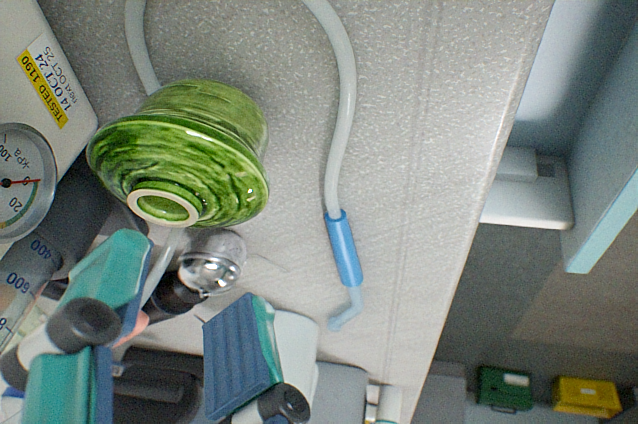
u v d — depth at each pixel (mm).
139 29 268
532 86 431
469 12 229
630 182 350
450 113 281
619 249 1809
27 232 236
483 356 2856
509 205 460
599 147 410
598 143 413
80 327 118
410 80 266
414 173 328
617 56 396
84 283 142
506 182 478
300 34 254
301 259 449
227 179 244
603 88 418
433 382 2867
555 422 3258
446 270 423
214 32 261
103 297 133
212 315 600
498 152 301
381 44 251
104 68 295
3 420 817
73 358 117
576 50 397
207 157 235
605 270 1935
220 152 235
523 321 2409
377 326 546
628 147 354
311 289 497
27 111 250
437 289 454
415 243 397
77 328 117
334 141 315
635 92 354
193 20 257
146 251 160
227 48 269
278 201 380
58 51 265
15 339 647
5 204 228
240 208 263
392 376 679
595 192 406
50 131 269
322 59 264
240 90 278
